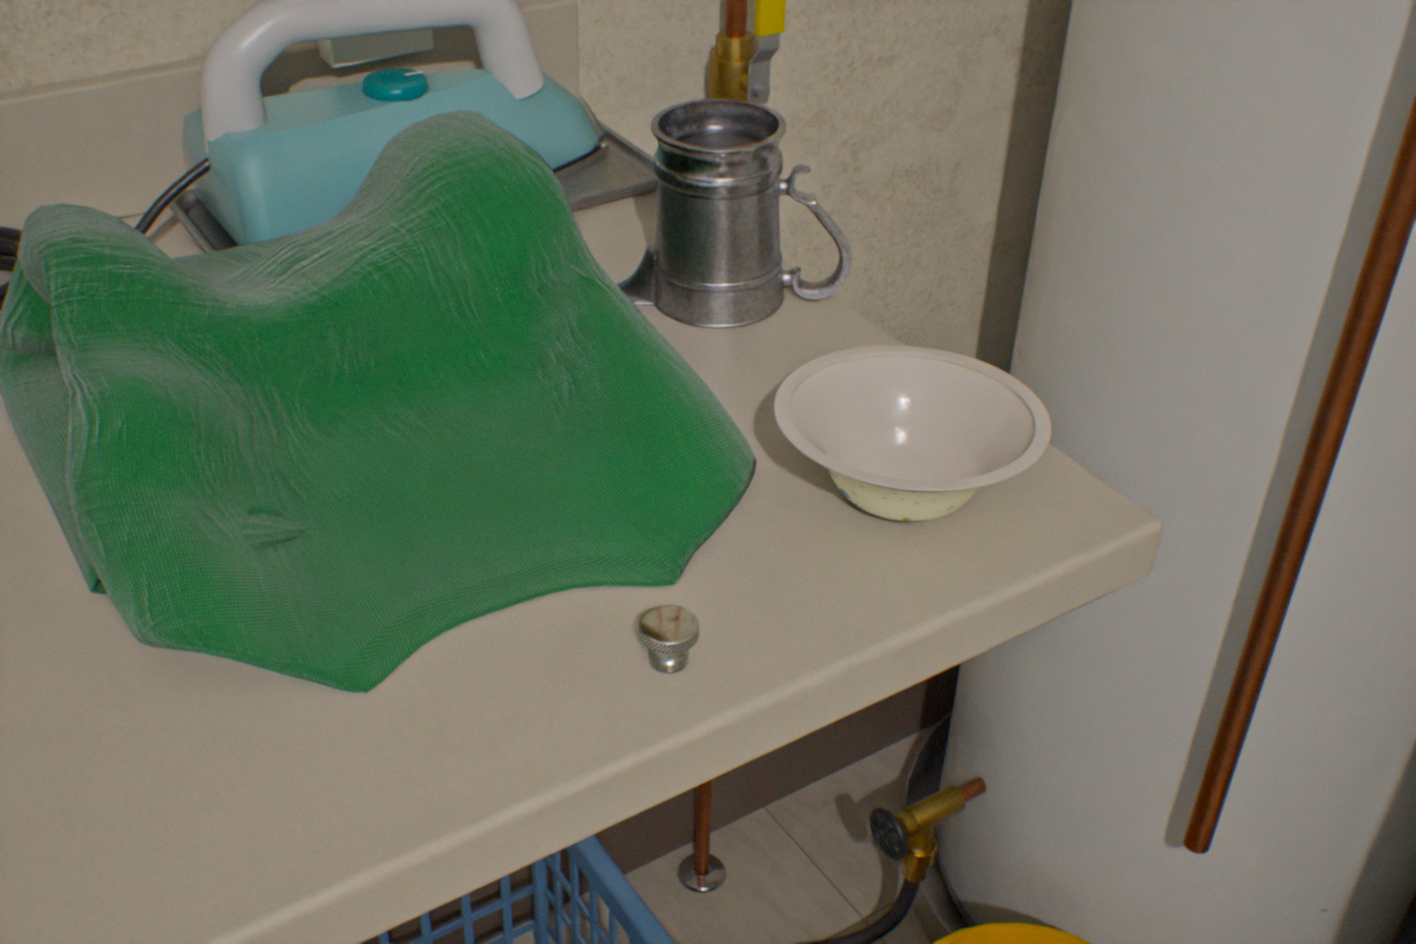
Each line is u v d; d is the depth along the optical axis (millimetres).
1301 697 1208
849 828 1736
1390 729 1229
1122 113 1084
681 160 824
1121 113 1085
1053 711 1354
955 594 680
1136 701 1276
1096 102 1114
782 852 1705
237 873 543
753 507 731
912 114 1338
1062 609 716
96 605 661
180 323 720
